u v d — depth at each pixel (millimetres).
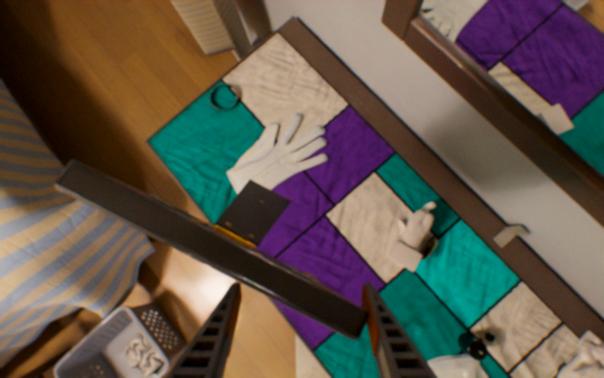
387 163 690
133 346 1441
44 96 1743
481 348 569
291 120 716
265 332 1440
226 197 709
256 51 761
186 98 1665
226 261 153
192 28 914
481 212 657
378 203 677
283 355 1418
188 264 1522
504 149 498
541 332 610
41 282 1016
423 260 651
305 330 649
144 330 1260
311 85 735
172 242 151
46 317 1237
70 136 1689
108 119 1686
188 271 1516
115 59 1741
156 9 1770
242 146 725
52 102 1733
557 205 490
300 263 671
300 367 1392
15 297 989
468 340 586
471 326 623
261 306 1460
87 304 1178
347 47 684
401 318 637
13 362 1520
